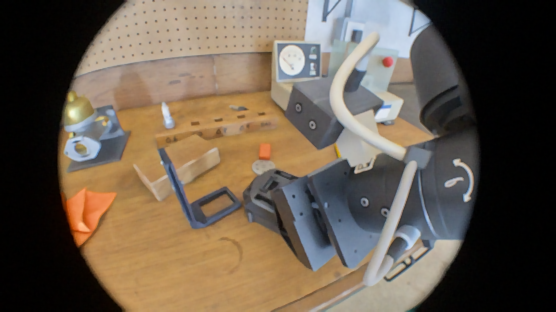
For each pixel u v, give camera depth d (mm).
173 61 498
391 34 740
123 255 197
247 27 498
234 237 228
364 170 125
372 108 135
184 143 320
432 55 93
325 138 127
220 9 447
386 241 79
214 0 428
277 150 378
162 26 420
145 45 430
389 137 439
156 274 185
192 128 378
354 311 829
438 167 80
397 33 747
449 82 81
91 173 301
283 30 538
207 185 295
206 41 482
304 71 537
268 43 546
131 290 167
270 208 215
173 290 175
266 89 659
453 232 75
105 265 183
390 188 102
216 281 186
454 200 71
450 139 82
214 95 603
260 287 184
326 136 126
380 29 707
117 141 375
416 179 89
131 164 327
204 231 232
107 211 243
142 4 369
